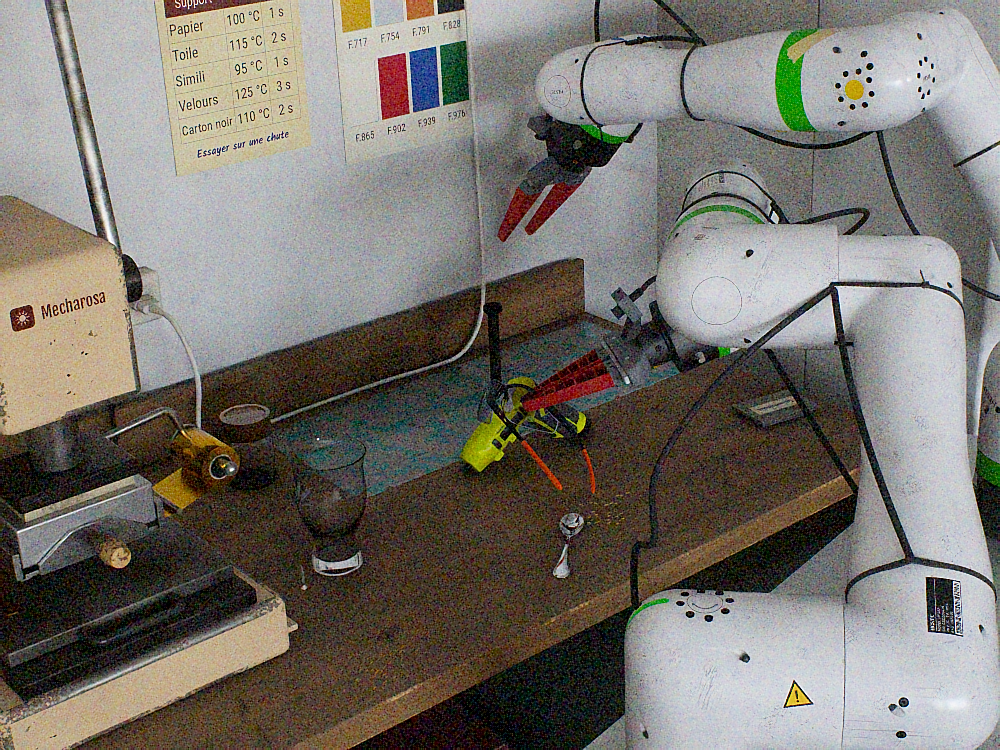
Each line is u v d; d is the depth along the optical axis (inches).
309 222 86.44
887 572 51.37
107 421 80.30
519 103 93.69
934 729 49.15
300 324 88.04
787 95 73.11
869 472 54.67
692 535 73.07
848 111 71.77
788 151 93.52
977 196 77.80
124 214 79.08
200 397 76.81
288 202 85.18
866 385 56.73
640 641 50.99
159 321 82.16
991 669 49.75
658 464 57.99
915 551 51.33
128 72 77.00
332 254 88.06
